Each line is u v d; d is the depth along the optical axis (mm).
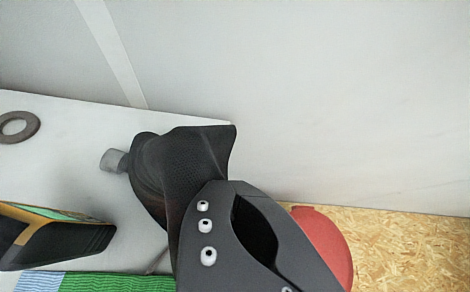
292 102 297
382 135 375
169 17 189
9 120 237
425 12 176
